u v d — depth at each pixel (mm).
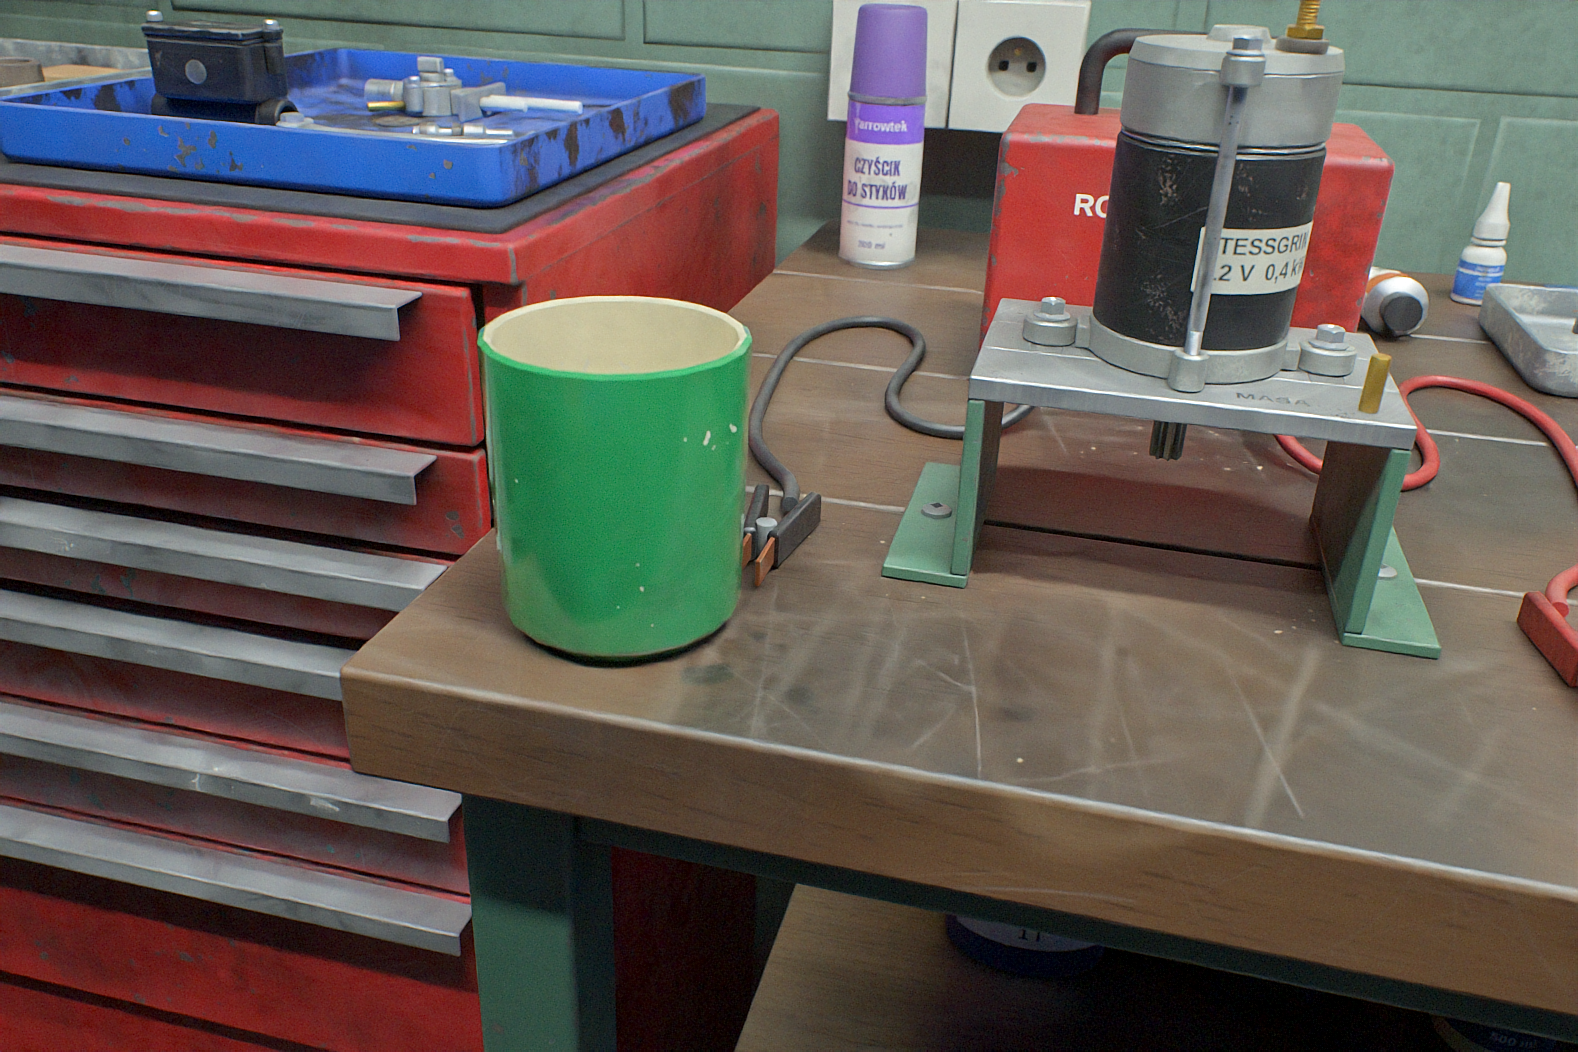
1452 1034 773
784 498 494
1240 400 405
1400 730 380
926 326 734
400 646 402
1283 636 428
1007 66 882
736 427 383
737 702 380
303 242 583
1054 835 350
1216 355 412
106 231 606
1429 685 403
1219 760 363
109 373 635
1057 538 489
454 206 605
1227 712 385
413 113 819
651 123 769
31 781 777
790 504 494
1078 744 367
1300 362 433
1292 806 345
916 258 878
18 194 611
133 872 752
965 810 354
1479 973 335
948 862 362
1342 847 331
